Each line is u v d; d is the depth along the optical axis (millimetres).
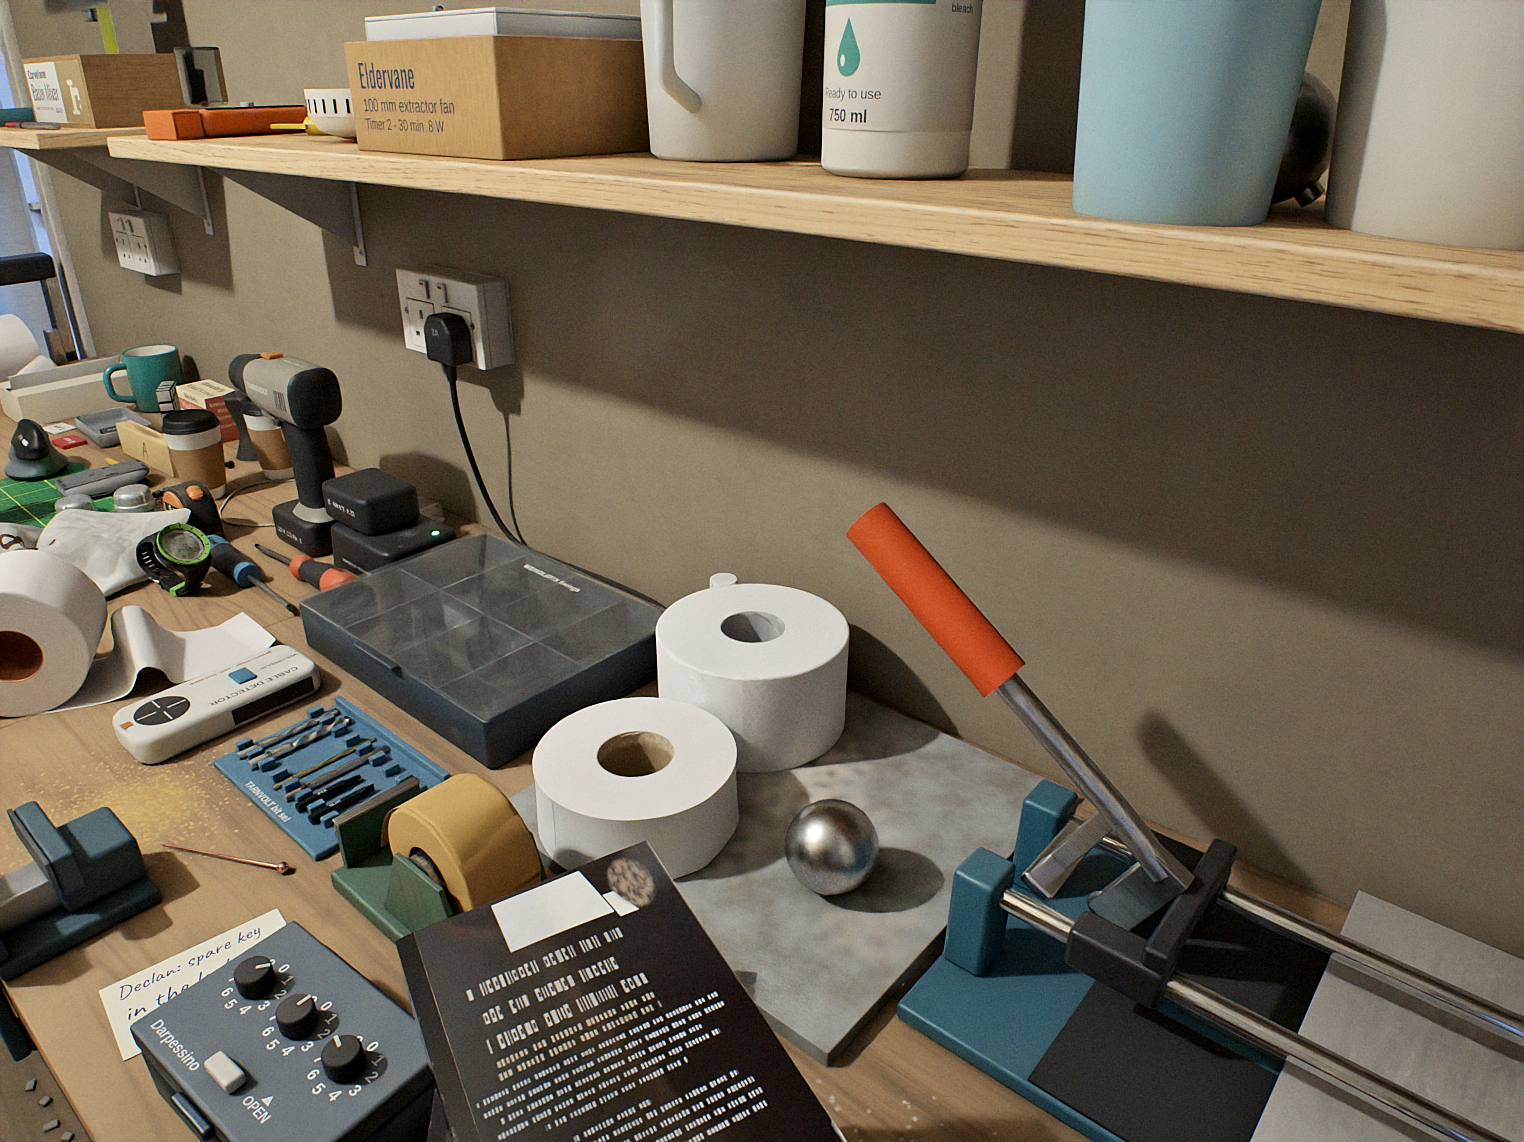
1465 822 581
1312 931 527
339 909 636
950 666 799
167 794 735
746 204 502
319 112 819
